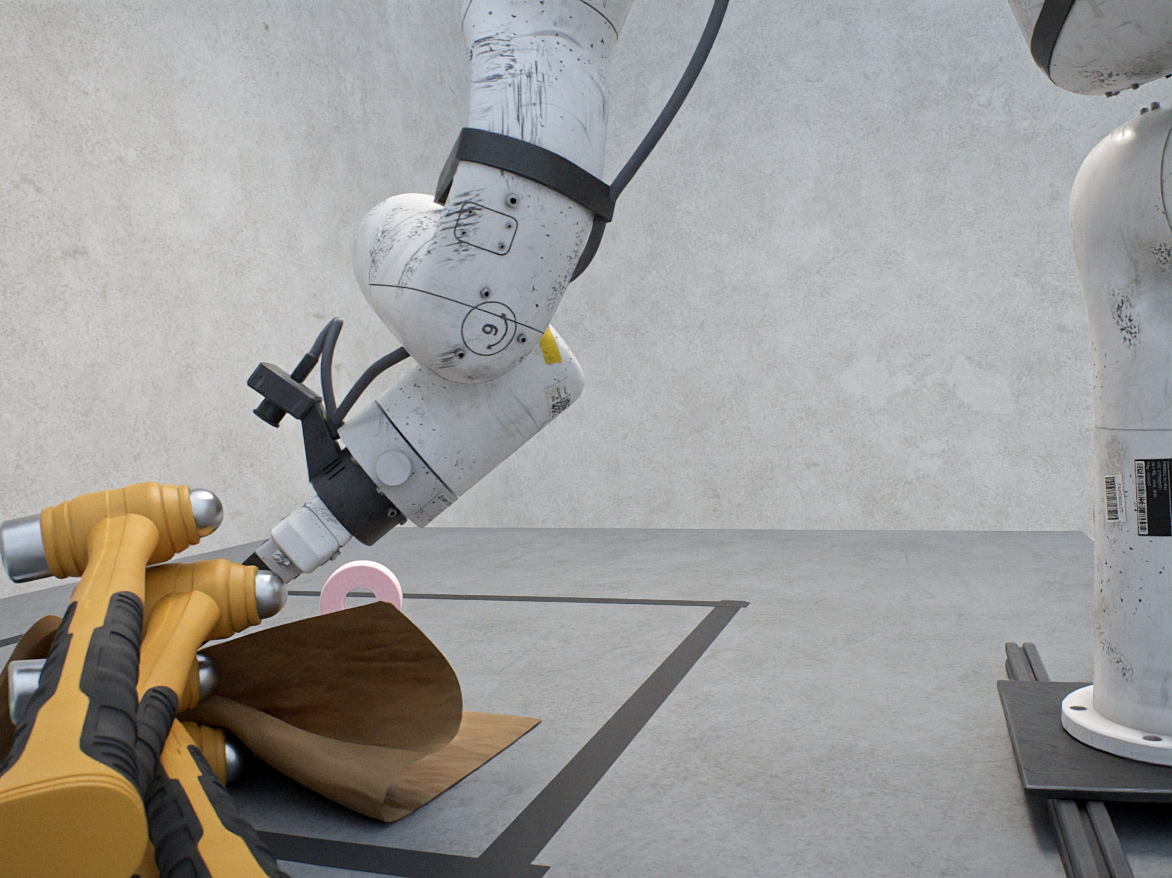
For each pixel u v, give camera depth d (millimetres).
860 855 449
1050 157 2229
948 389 2328
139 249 1509
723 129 2469
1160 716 476
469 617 983
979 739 593
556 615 978
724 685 723
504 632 913
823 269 2407
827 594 1039
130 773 272
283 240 1836
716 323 2500
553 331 576
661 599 1040
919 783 530
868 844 460
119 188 1472
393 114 2200
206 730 535
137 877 372
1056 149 2223
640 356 2570
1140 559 482
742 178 2460
